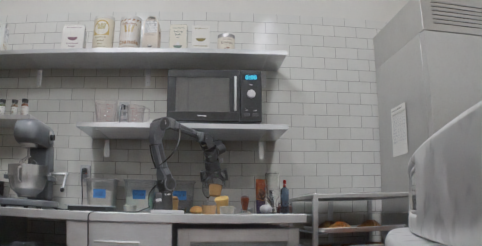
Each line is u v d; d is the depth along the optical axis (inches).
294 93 116.85
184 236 82.91
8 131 109.29
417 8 92.33
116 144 111.15
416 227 18.10
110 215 80.05
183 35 108.47
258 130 99.45
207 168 96.05
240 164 112.83
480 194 9.94
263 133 103.20
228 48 109.20
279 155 113.96
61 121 110.90
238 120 97.84
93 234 79.97
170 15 117.67
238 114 98.05
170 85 97.90
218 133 103.17
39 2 115.51
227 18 118.74
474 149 10.38
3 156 108.15
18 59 104.17
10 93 110.90
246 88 99.11
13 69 111.72
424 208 16.02
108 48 102.02
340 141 115.79
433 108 87.36
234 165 112.67
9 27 113.71
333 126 116.28
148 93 113.85
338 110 117.08
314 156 114.62
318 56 119.03
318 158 114.62
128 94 113.41
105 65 111.41
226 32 118.08
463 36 90.74
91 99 112.44
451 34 90.53
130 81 113.98
